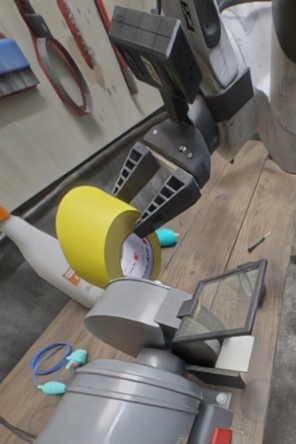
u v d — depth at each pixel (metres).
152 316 0.161
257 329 0.440
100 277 0.212
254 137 1.144
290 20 0.142
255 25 0.179
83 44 0.407
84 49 0.420
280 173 0.808
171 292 0.170
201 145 0.200
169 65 0.146
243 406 0.359
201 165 0.201
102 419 0.139
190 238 0.595
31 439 0.319
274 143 0.234
